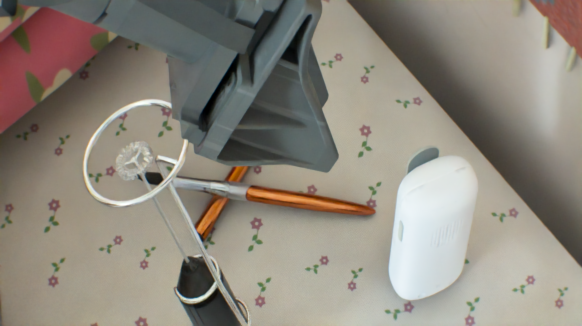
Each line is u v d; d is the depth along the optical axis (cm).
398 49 136.7
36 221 115.8
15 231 115.3
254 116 79.0
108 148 118.7
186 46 76.0
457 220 104.3
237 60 77.0
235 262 114.7
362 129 119.9
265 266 114.5
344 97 120.9
